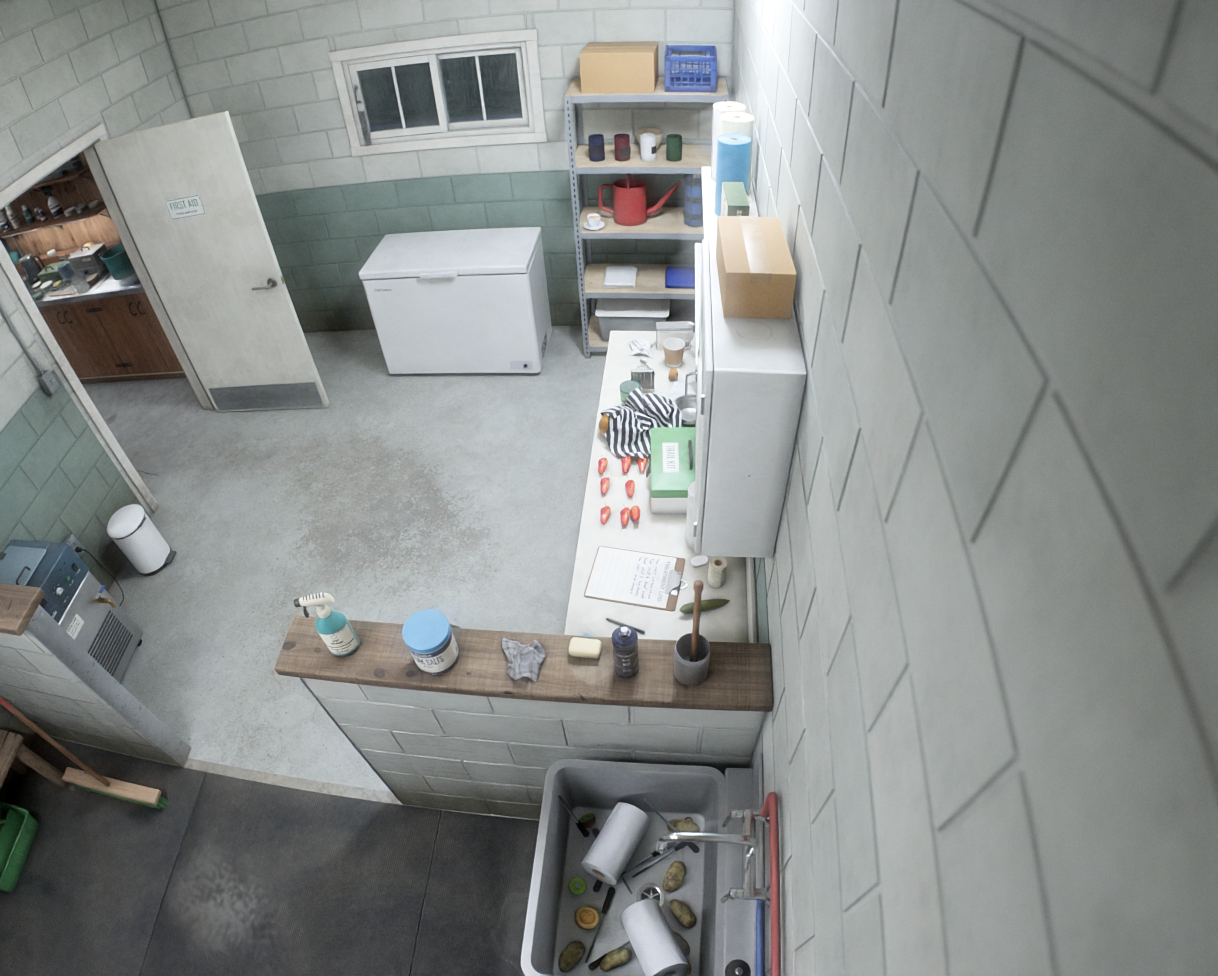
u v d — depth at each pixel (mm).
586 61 3389
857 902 868
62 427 3221
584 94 3497
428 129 4044
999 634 532
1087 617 400
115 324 4556
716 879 1794
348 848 2695
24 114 2615
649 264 4663
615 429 2866
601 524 2633
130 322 4540
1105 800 356
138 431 4616
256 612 3518
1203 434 292
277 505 4036
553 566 3659
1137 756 331
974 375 597
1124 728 347
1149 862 303
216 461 4335
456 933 2470
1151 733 321
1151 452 337
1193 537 299
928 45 650
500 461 4193
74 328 4589
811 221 1400
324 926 2473
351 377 4846
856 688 975
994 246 540
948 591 651
